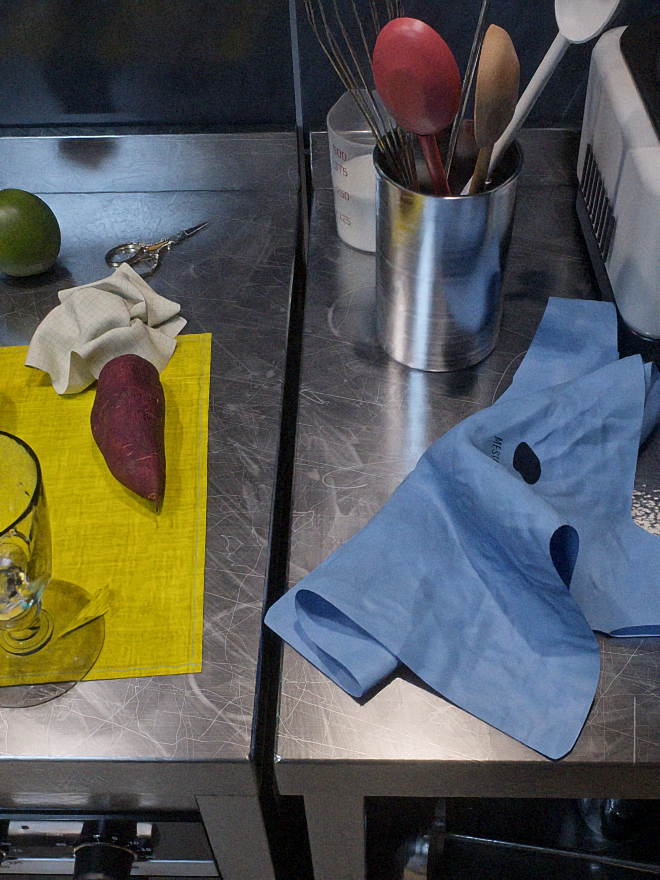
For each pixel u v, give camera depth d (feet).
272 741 4.122
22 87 2.908
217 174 3.035
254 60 2.829
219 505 2.221
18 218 2.641
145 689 1.915
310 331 2.613
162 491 2.248
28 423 2.408
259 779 1.894
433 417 2.385
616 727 1.831
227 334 2.616
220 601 2.047
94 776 1.869
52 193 3.097
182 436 2.365
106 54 2.826
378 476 2.264
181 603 2.043
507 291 2.699
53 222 2.729
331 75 2.857
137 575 2.093
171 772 1.847
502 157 2.259
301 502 2.219
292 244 2.876
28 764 1.836
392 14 1.989
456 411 2.396
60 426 2.398
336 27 2.752
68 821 2.064
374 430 2.362
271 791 2.180
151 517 2.199
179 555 2.126
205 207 3.018
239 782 1.873
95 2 2.716
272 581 2.154
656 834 2.775
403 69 1.822
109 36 2.787
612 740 1.814
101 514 2.208
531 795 1.885
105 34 2.783
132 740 1.844
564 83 2.858
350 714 1.866
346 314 2.655
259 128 2.945
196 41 2.792
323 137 2.932
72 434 2.379
